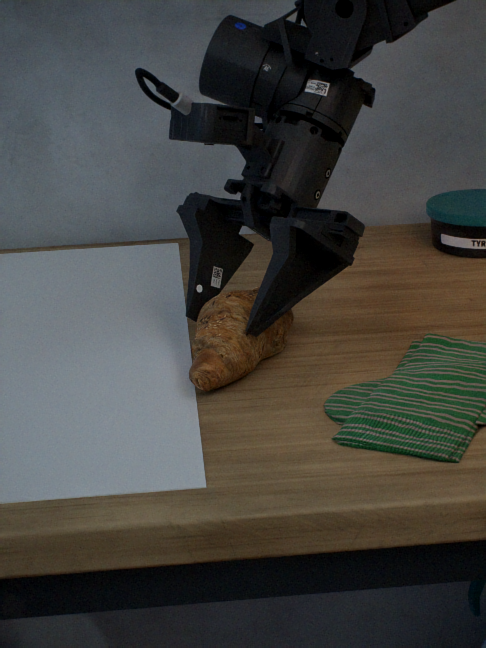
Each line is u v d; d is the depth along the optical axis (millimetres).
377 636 1349
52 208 1147
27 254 1117
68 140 1126
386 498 651
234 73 844
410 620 1345
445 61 1131
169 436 734
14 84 1104
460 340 834
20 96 1108
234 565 686
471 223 1036
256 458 703
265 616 1327
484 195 1106
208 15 1097
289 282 815
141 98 1118
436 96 1142
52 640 1314
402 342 869
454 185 1174
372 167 1160
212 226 874
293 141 830
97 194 1146
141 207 1154
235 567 687
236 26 849
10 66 1098
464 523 655
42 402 791
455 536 658
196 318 866
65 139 1125
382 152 1156
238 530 644
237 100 858
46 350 880
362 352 854
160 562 647
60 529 636
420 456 695
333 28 806
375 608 1336
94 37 1095
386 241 1113
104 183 1143
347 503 648
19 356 871
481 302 944
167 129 1130
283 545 650
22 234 1153
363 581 698
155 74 1112
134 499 662
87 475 689
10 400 796
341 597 1327
